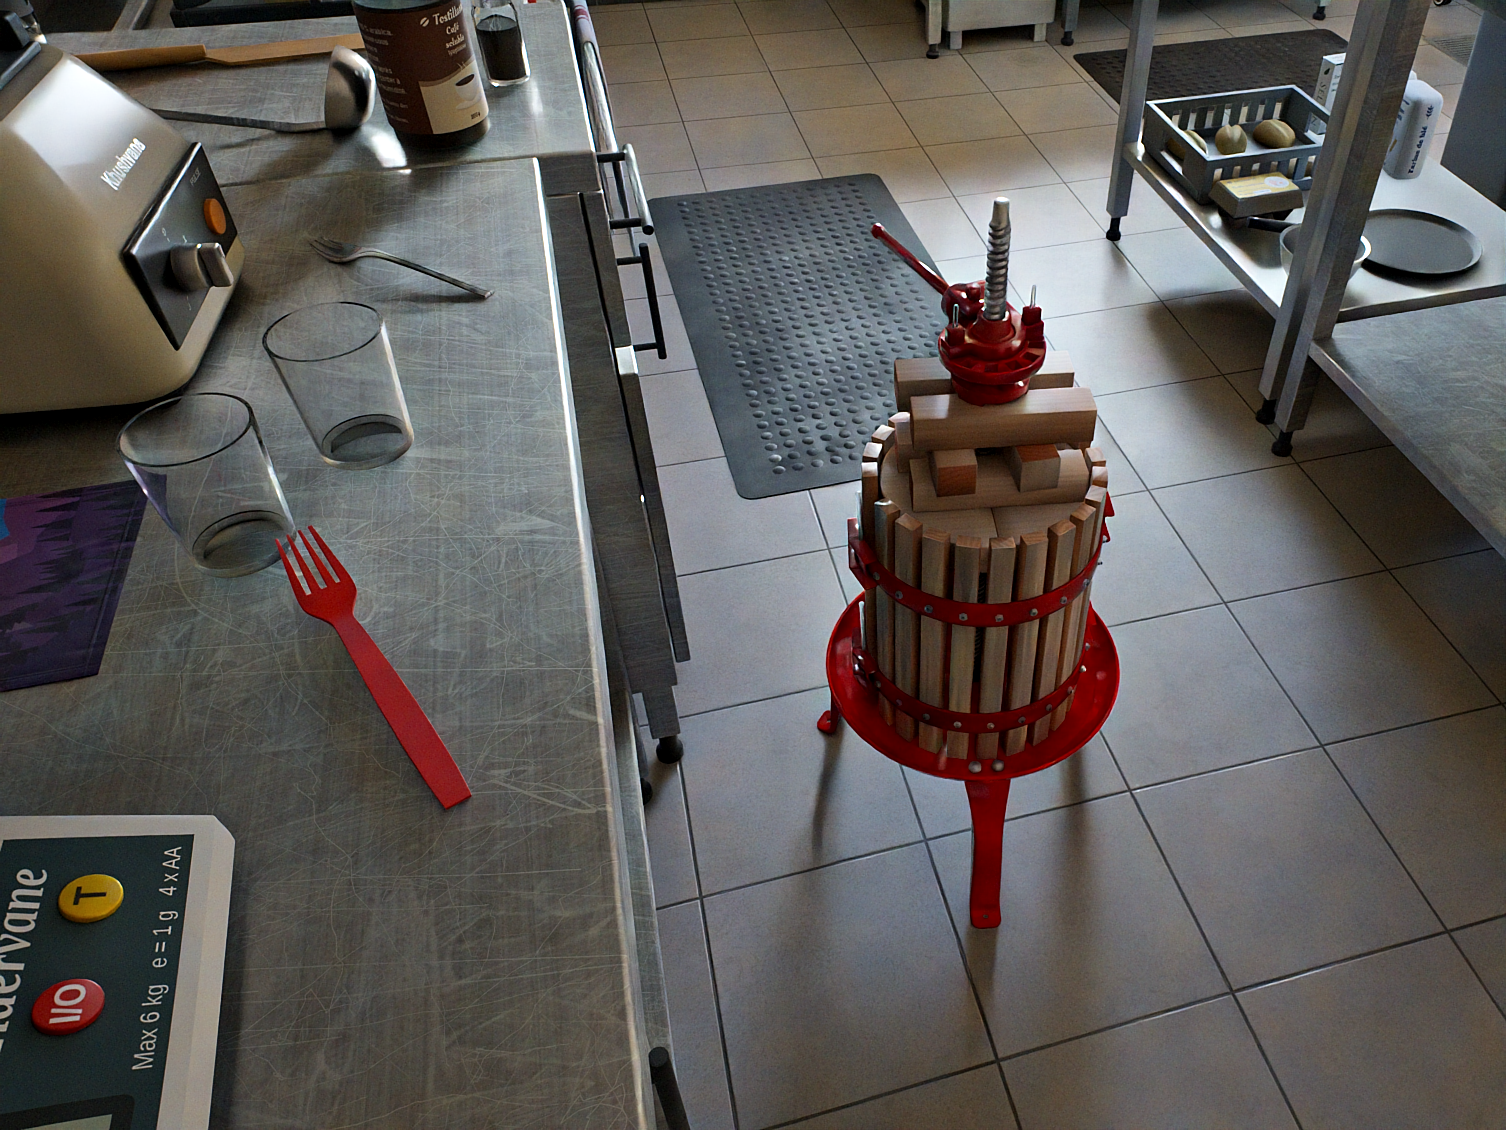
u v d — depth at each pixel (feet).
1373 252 7.510
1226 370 7.942
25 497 2.288
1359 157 5.974
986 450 4.092
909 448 4.145
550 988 1.582
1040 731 4.643
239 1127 1.446
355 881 1.695
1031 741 4.670
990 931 4.859
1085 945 4.823
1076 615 4.332
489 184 3.301
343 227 3.101
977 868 4.729
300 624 2.061
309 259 2.977
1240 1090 4.413
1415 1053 4.529
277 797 1.798
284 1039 1.526
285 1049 1.517
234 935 1.631
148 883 1.546
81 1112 1.328
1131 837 5.203
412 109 3.337
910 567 4.028
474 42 4.071
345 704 1.932
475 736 1.888
